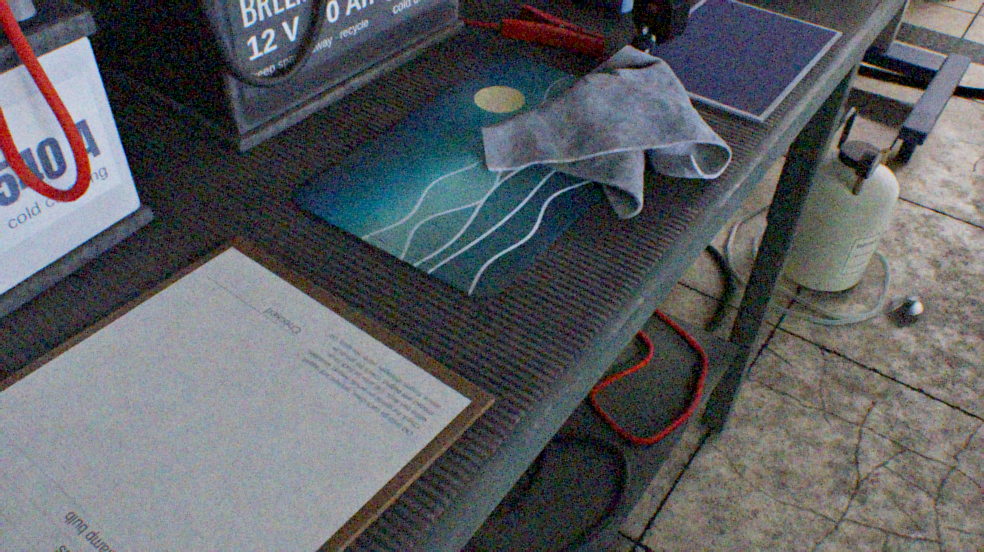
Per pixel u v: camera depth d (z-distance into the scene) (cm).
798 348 168.4
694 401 128.0
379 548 42.5
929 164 217.2
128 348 51.3
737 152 69.4
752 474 146.2
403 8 75.2
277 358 50.9
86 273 56.7
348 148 68.3
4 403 48.0
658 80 73.3
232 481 44.6
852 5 90.5
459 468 46.1
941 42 266.5
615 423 124.5
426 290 56.4
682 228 61.9
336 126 70.6
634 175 63.5
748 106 74.2
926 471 147.7
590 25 85.4
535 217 62.1
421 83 76.1
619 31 84.6
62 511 43.0
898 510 141.8
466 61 79.3
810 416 155.9
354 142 68.9
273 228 60.6
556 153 66.2
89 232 56.8
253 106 66.4
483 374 51.1
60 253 55.5
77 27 49.6
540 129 67.7
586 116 67.6
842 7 90.1
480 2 88.6
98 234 57.8
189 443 46.3
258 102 66.7
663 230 61.7
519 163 66.2
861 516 140.7
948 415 157.0
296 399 48.7
